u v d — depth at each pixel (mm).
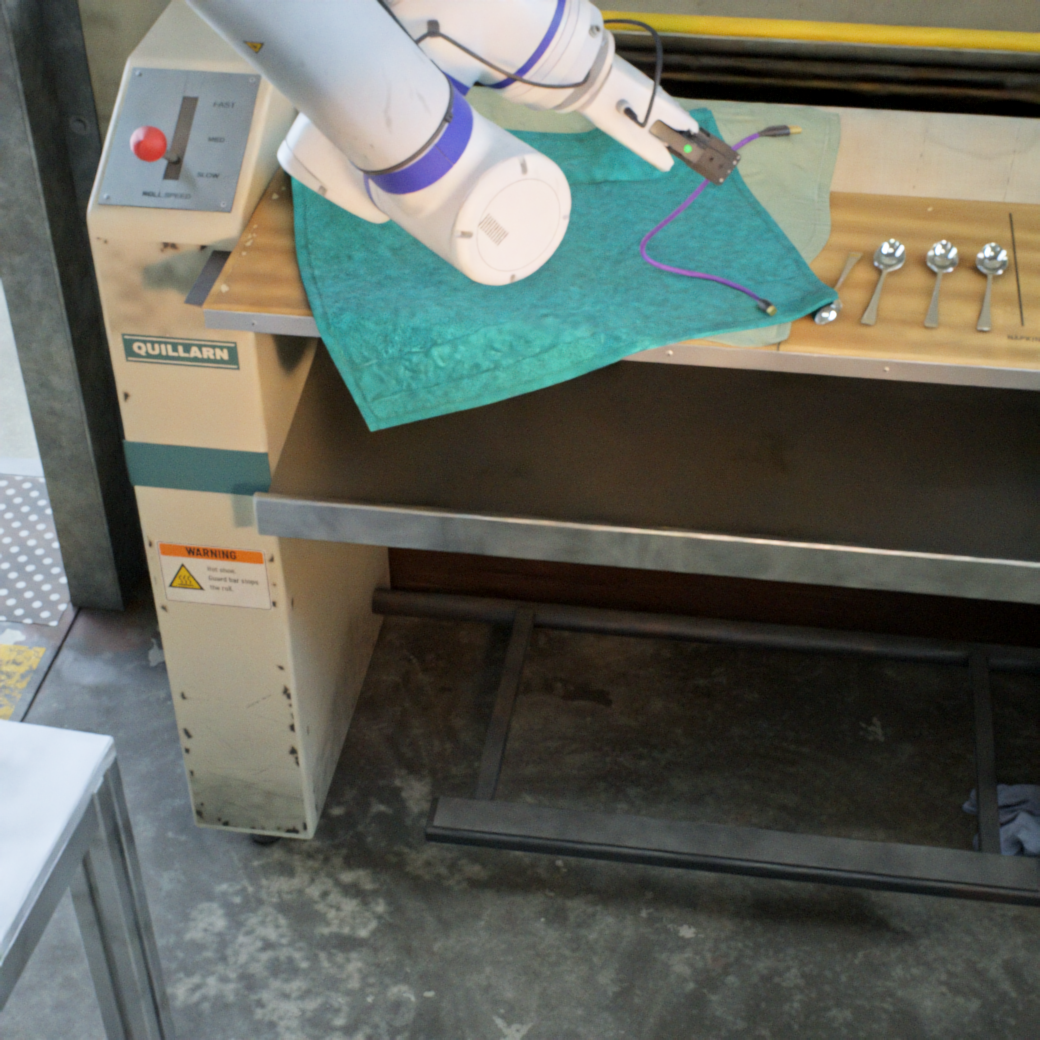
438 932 2258
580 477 1940
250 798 2281
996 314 1635
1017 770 2464
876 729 2527
